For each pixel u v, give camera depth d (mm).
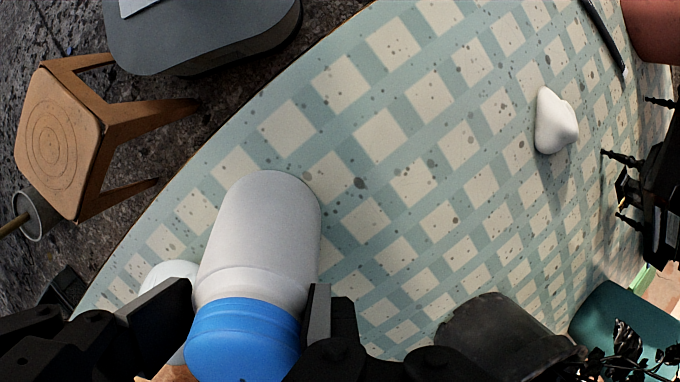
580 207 198
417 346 225
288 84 145
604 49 149
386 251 185
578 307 260
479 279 205
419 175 169
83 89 409
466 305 206
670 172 99
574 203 195
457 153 167
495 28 142
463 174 172
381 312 204
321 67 143
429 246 187
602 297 235
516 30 143
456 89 153
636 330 161
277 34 599
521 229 194
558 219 198
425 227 182
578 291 246
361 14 135
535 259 209
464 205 180
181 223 164
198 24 475
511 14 139
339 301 82
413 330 216
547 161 177
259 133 152
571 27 143
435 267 194
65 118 376
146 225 162
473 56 147
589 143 177
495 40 145
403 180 169
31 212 654
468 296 211
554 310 247
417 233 183
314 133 155
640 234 242
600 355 116
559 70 154
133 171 844
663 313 146
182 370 147
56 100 360
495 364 140
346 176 165
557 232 203
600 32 142
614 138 179
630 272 272
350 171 164
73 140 392
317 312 67
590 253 225
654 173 114
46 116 365
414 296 202
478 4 136
